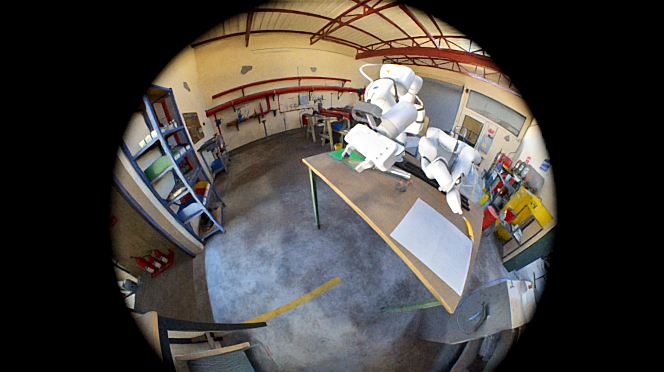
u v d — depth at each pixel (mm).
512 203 877
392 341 671
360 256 1206
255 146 3283
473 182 2431
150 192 410
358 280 1058
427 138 582
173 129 429
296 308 888
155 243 707
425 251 401
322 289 1007
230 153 3225
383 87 234
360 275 1087
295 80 2879
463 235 432
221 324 345
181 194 699
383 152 272
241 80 1949
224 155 3208
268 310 848
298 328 775
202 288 834
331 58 2596
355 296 966
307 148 2814
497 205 1352
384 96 248
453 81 2073
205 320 623
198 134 1504
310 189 1819
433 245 414
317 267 1137
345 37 1717
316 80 3199
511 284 165
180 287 743
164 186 618
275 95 2994
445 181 428
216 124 2488
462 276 312
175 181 818
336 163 769
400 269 1100
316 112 2751
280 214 1528
